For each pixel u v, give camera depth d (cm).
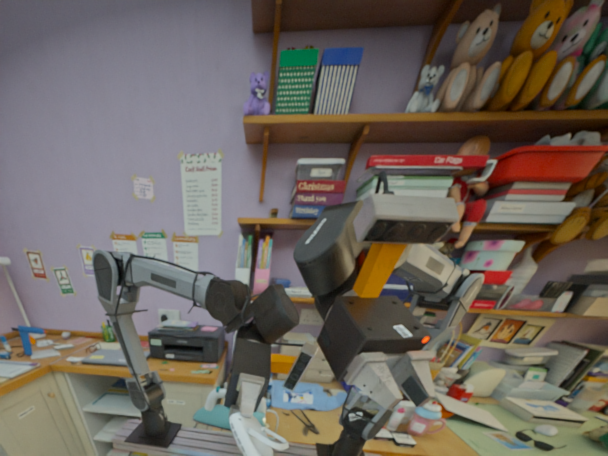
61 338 176.0
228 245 138.0
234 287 39.7
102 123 116.4
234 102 107.4
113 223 139.0
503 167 95.9
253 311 40.1
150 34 99.8
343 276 29.0
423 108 91.7
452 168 95.5
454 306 44.2
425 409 104.1
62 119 117.4
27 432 128.7
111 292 50.3
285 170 117.6
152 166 122.9
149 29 99.1
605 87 78.8
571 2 75.7
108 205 134.5
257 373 35.8
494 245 108.9
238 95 106.1
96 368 130.6
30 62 108.3
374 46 94.6
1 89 114.2
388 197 21.8
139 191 129.1
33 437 132.8
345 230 26.0
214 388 131.8
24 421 126.3
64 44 104.1
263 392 37.8
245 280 126.6
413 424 107.7
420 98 90.6
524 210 98.8
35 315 177.8
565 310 119.9
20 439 125.1
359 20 89.6
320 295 31.8
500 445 106.4
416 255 33.8
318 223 28.2
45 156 126.0
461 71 82.2
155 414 68.9
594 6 76.3
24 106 116.5
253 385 34.1
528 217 100.1
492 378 140.0
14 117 119.1
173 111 111.2
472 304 122.3
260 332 40.8
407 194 101.8
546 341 145.2
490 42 81.9
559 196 96.8
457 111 91.3
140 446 72.8
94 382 166.2
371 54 95.8
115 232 141.4
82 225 141.5
